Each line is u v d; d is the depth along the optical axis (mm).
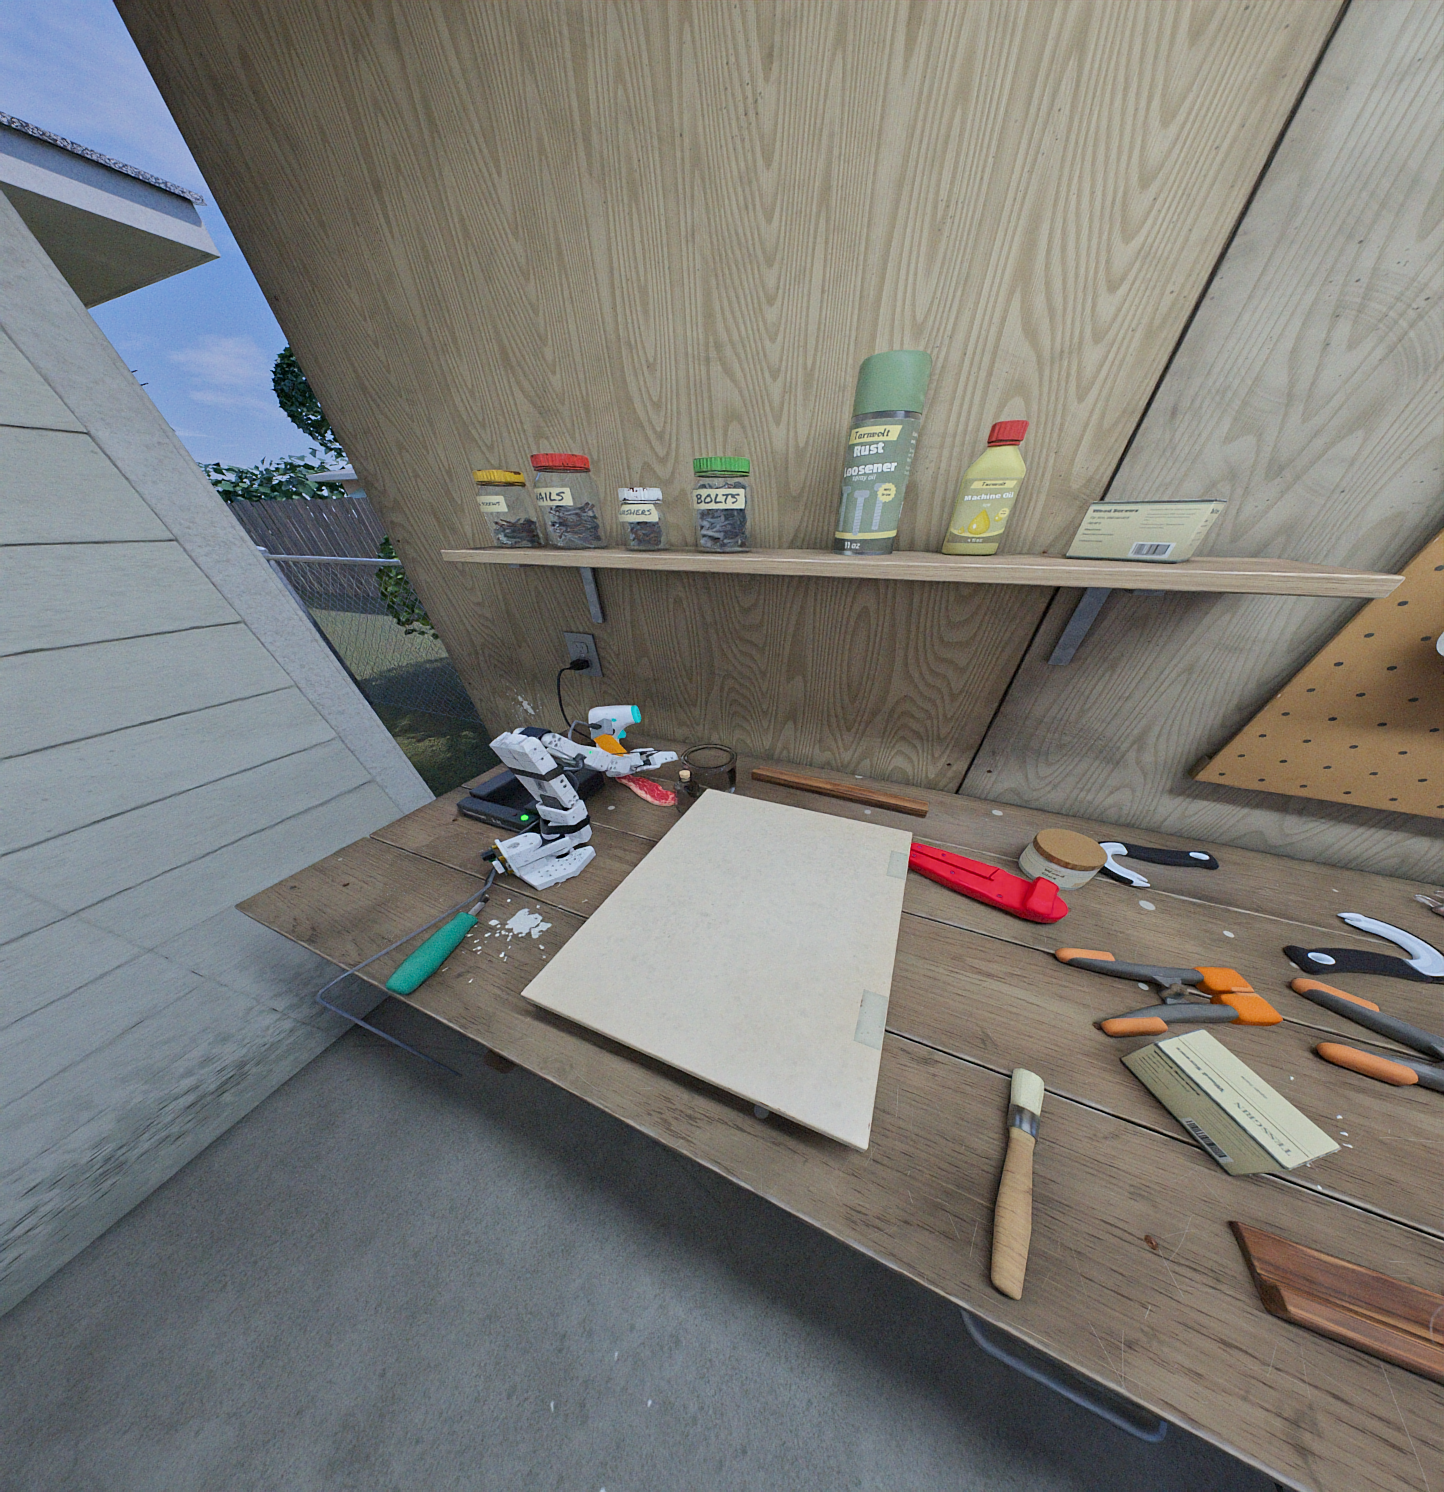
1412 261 309
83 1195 754
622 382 541
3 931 602
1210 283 346
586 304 504
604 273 480
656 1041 347
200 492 644
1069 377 403
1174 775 597
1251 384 368
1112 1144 329
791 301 439
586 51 386
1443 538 367
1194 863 579
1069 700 585
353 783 947
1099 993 434
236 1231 787
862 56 338
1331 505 394
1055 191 344
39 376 517
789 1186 309
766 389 492
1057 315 383
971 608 558
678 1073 373
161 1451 601
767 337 464
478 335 568
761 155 387
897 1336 682
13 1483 582
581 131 418
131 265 1792
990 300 391
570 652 877
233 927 833
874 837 567
